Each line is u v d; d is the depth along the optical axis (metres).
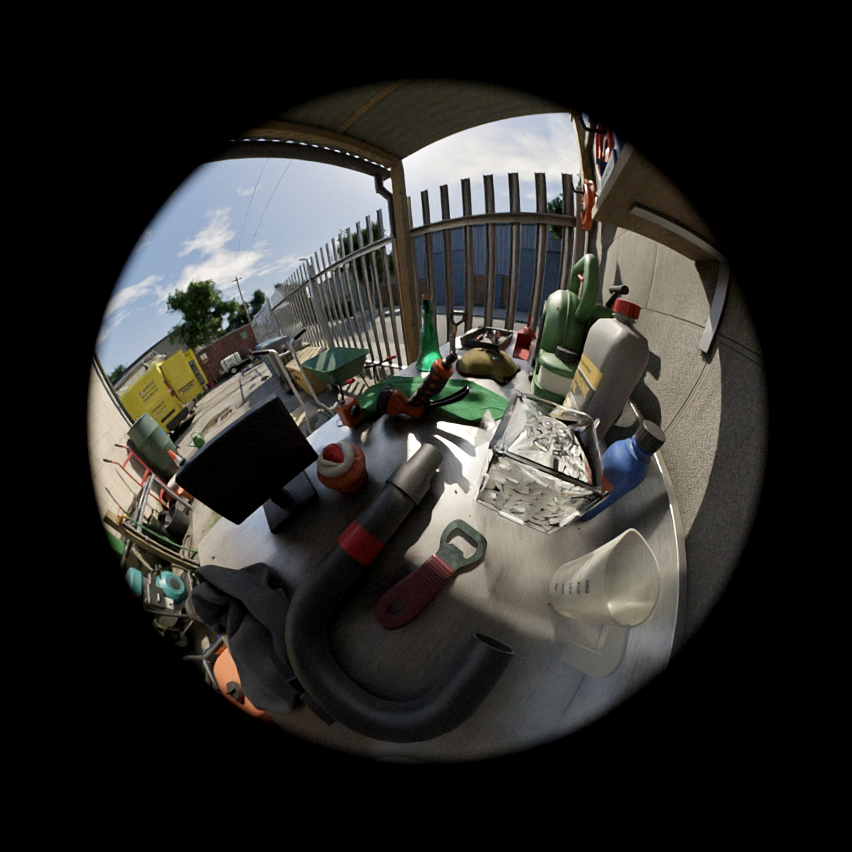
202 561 0.095
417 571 0.145
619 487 0.111
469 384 0.431
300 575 0.137
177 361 1.520
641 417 0.163
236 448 0.131
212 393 3.778
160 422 1.268
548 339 0.325
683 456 0.073
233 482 0.132
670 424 0.103
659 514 0.077
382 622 0.103
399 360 1.772
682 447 0.077
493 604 0.118
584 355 0.193
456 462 0.265
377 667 0.068
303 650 0.053
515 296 0.870
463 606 0.121
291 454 0.197
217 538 0.139
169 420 1.515
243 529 0.166
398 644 0.091
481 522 0.192
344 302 1.658
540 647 0.069
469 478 0.242
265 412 0.153
